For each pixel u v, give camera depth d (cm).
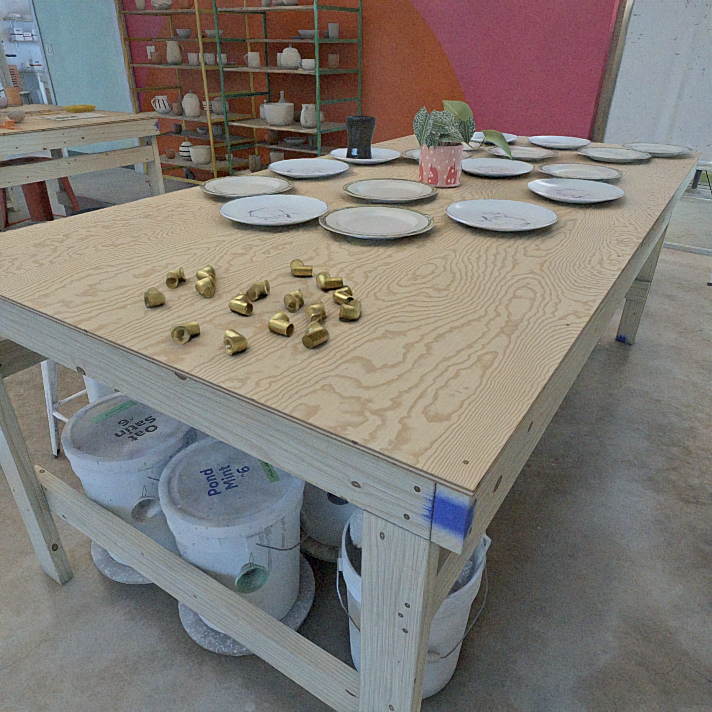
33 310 90.8
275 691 127.0
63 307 90.7
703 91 308.0
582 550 163.3
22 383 240.1
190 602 116.1
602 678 130.3
